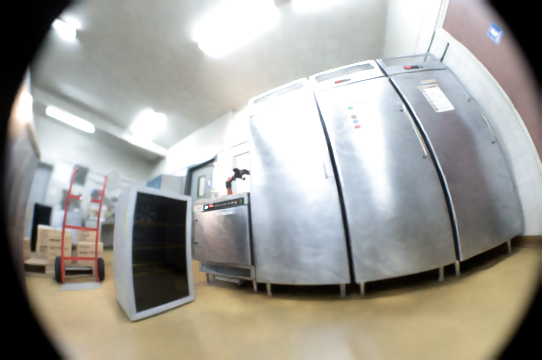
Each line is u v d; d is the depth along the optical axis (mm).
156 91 2044
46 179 1209
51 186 1340
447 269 658
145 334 390
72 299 337
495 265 359
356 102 1014
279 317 682
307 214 972
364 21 1289
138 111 2318
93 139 2456
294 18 1345
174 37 1292
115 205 2685
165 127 3027
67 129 1700
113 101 1834
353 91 1048
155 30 1094
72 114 1380
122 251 574
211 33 1400
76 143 1987
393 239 722
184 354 345
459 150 626
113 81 1480
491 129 473
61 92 957
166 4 841
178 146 3686
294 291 1029
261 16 1294
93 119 1869
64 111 1191
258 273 999
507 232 349
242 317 689
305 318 647
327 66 2109
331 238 873
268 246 1024
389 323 441
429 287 575
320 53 1874
